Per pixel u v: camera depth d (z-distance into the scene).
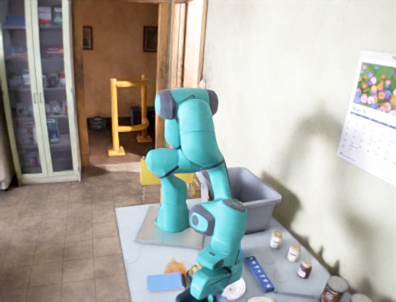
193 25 3.149
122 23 4.746
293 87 1.343
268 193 1.378
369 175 0.976
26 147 2.858
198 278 0.763
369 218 0.983
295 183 1.386
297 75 1.307
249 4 1.638
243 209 0.775
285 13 1.337
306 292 1.023
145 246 1.213
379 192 0.938
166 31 3.284
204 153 0.835
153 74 5.296
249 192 1.534
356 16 0.954
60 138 3.207
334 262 1.158
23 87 2.622
